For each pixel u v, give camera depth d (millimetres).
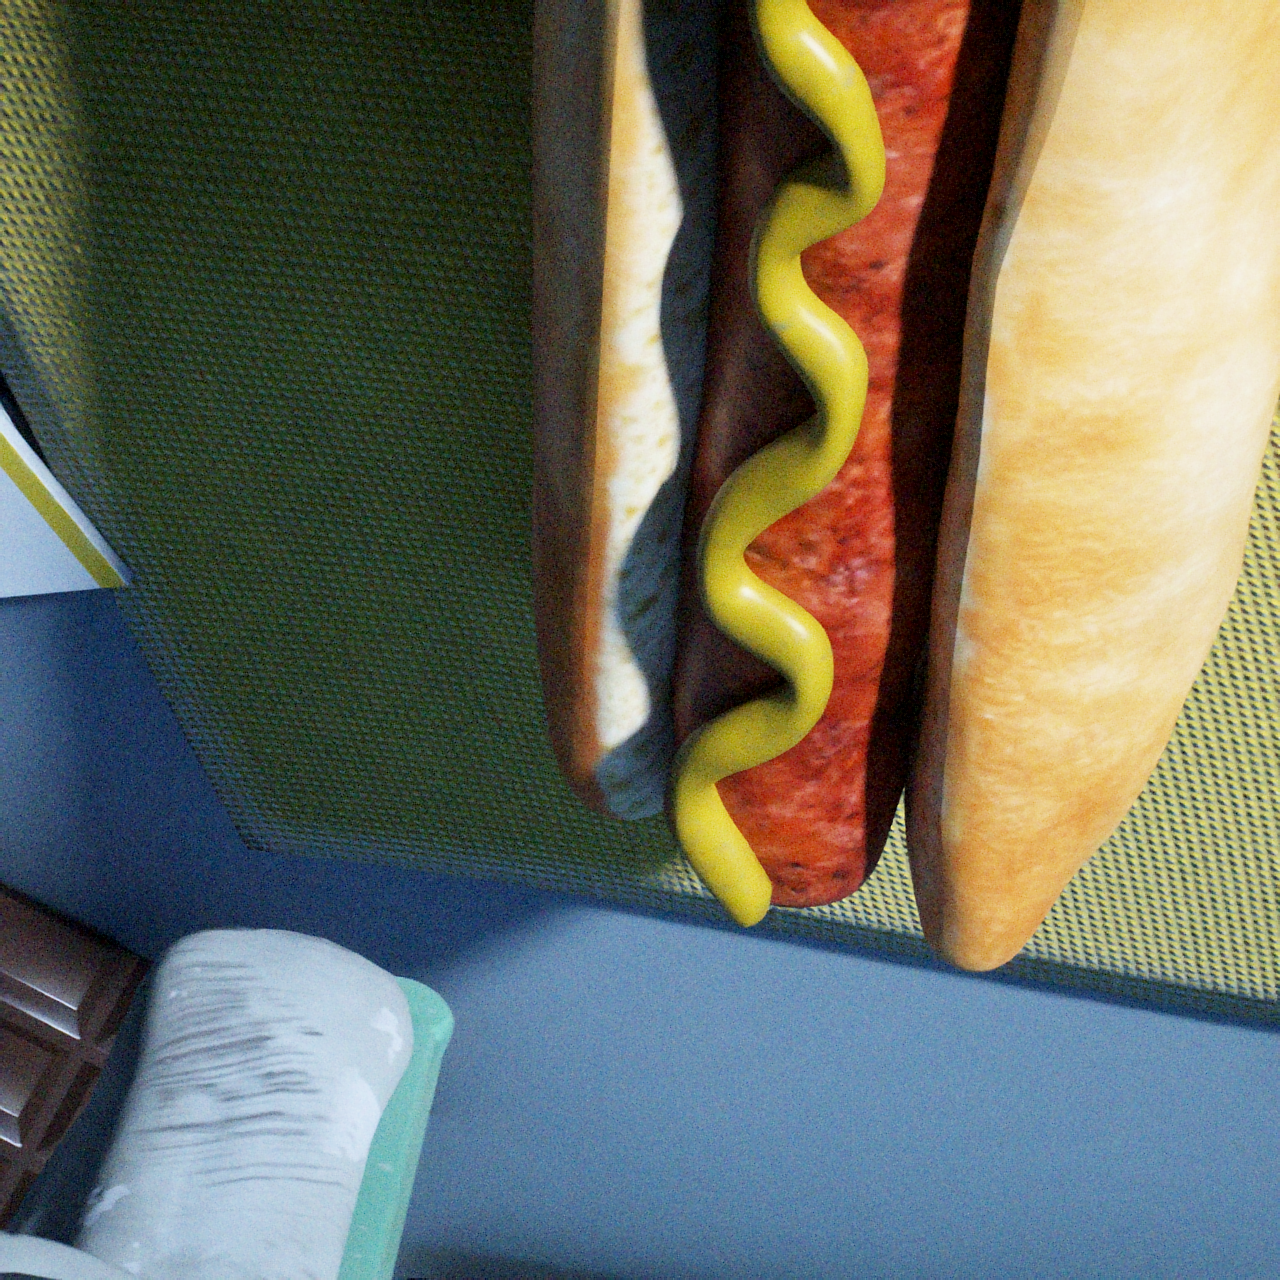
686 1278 542
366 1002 156
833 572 315
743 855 343
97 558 432
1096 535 303
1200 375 293
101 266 394
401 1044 156
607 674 340
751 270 287
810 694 319
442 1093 524
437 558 415
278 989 155
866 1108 484
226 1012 153
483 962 490
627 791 355
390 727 445
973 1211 495
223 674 447
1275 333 299
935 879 342
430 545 414
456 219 369
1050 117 266
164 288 393
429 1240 563
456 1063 515
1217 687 383
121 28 365
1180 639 324
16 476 425
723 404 309
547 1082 510
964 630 312
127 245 390
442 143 361
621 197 291
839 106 268
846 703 329
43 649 468
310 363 395
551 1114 517
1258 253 290
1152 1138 464
